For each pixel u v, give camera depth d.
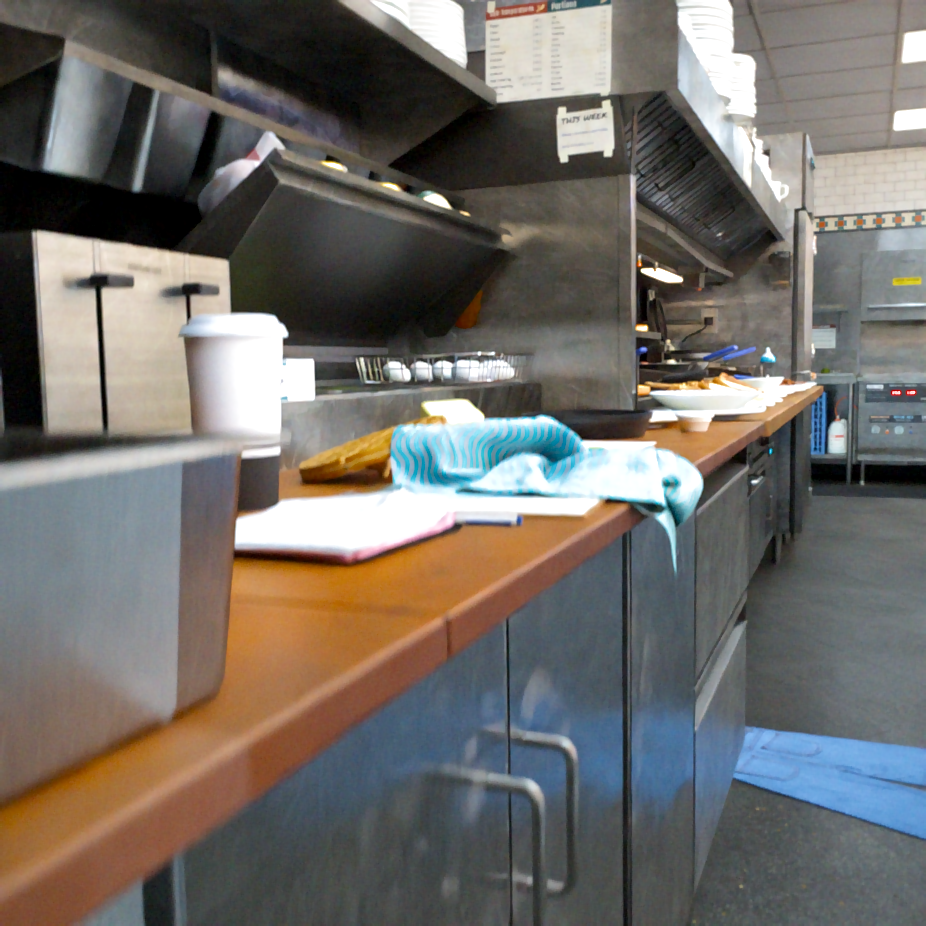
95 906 0.280
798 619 3.972
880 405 8.026
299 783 0.439
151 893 0.367
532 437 1.072
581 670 0.881
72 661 0.308
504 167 2.224
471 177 2.254
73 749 0.312
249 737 0.351
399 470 1.062
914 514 6.575
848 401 8.071
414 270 1.990
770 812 2.282
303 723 0.383
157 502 0.338
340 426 1.386
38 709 0.297
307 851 0.446
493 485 0.958
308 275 1.702
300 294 1.754
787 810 2.290
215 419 0.883
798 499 4.941
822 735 2.743
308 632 0.485
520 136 2.204
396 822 0.534
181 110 1.364
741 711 2.073
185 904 0.367
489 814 0.668
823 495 7.553
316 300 1.822
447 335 2.312
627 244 2.139
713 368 4.464
